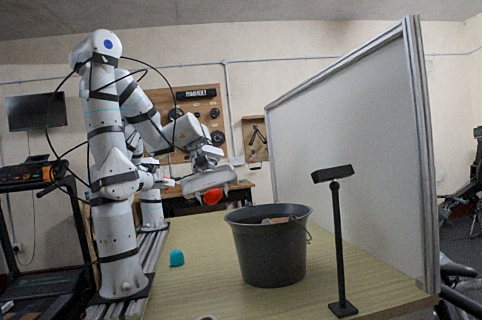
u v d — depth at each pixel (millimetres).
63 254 2674
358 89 1009
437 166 3303
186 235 1607
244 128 2902
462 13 3064
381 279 852
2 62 2533
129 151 1315
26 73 2573
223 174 992
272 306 786
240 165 2925
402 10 2898
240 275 1015
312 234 1379
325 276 927
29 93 2583
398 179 856
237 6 2539
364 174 1038
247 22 2894
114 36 798
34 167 2326
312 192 1543
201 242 1451
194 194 992
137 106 932
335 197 698
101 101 773
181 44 2797
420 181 729
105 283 844
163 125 2777
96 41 753
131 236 878
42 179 2223
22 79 2569
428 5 2810
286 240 873
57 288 2191
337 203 699
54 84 2618
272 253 871
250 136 2914
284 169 1983
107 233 832
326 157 1332
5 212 2577
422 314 733
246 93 2914
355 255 1062
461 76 3330
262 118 2928
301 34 2988
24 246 2612
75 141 2666
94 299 827
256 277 902
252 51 2911
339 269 708
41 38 2584
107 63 779
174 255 1155
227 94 2874
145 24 2667
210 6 2483
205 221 1896
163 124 2777
